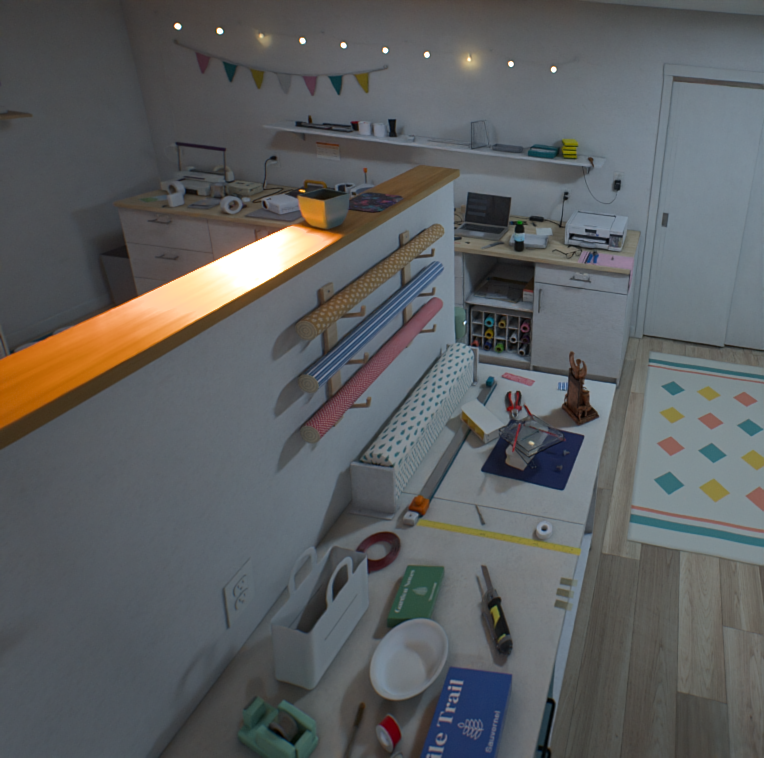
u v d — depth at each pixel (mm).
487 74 3934
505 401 2202
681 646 2292
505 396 2230
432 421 1907
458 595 1480
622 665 2210
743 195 3966
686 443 3353
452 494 1771
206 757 1176
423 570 1504
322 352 1474
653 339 4429
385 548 1588
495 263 4317
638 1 2959
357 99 4134
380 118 4156
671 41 3685
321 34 4017
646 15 3657
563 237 3888
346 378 1605
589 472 1895
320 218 1467
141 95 4372
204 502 1164
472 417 2028
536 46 3822
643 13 3656
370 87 4090
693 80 3756
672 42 3686
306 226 1507
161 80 4311
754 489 3068
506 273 4202
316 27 4006
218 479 1190
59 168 3909
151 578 1076
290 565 1482
